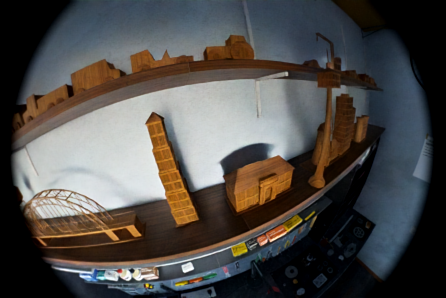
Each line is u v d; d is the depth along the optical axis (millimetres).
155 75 181
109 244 243
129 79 168
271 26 354
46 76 162
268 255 927
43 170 229
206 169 460
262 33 357
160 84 242
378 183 848
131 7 206
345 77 335
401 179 575
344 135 477
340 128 491
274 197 379
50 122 141
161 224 332
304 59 442
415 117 394
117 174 358
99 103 212
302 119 538
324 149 340
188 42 306
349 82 395
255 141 488
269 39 371
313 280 657
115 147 332
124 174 367
